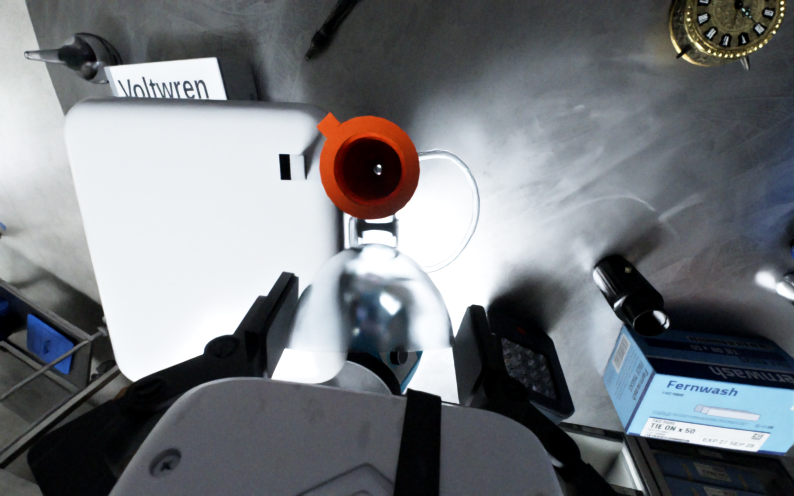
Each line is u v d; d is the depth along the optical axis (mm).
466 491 70
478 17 294
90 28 366
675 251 353
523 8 285
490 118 330
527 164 343
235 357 102
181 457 65
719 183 316
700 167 313
